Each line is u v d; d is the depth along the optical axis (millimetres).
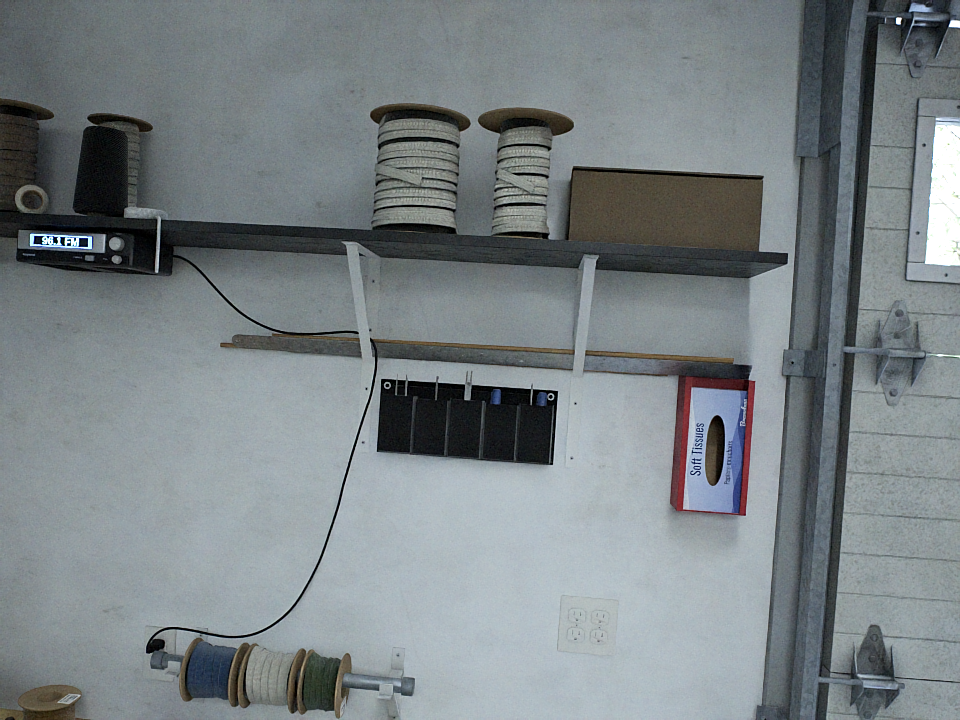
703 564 1586
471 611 1624
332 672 1503
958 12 1430
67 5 1686
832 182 1450
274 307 1653
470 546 1623
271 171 1652
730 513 1508
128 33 1675
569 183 1603
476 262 1614
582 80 1600
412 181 1408
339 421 1643
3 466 1703
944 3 1418
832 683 1450
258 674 1502
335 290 1642
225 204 1660
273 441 1655
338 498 1644
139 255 1469
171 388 1671
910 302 1474
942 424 1473
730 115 1577
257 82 1653
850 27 1405
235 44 1656
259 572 1659
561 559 1609
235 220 1658
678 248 1341
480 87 1616
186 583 1671
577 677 1607
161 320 1672
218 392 1663
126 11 1675
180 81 1666
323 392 1645
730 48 1576
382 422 1605
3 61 1698
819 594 1425
